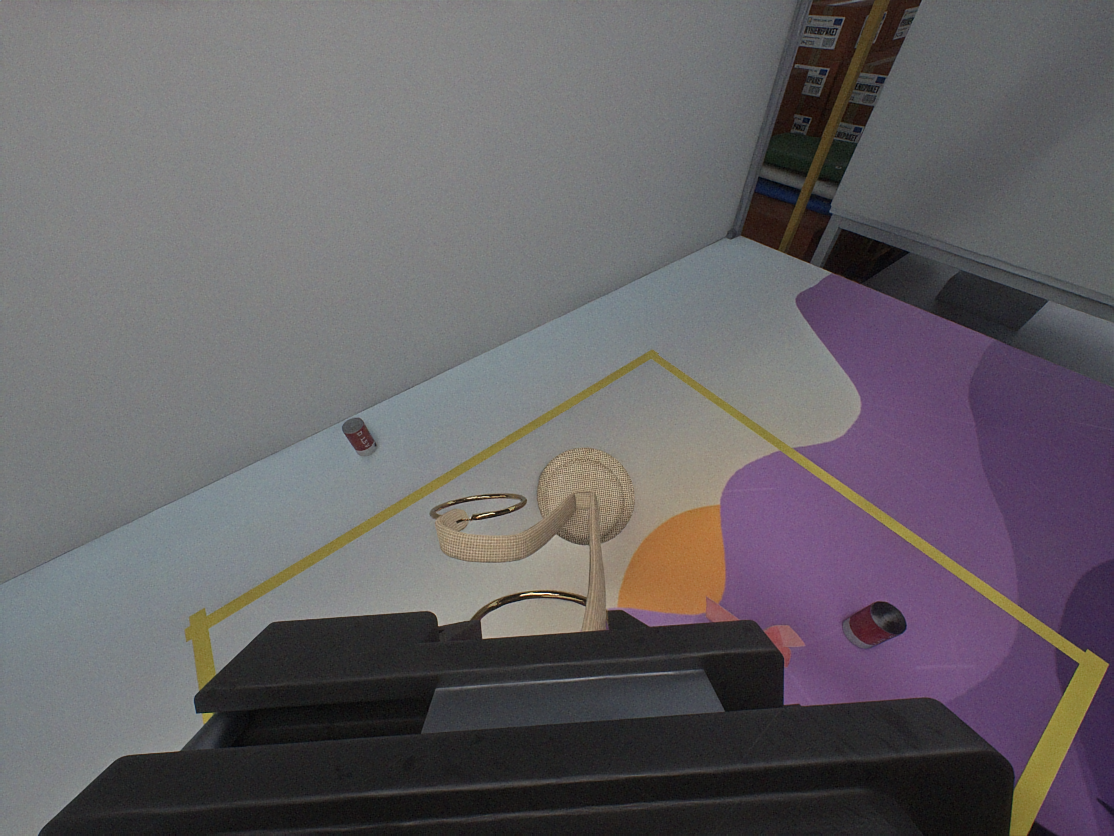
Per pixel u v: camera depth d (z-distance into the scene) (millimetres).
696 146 848
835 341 812
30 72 343
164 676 476
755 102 875
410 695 61
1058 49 945
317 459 674
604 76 642
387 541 574
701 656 61
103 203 410
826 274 970
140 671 481
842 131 2240
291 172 483
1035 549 529
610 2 583
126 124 390
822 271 980
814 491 597
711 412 704
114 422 525
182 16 372
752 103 872
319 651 67
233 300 524
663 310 904
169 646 497
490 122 582
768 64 833
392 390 754
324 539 580
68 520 561
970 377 732
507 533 574
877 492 592
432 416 726
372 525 591
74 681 477
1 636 513
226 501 629
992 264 1199
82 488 548
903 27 2253
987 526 552
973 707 426
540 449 668
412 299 671
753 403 714
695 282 972
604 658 61
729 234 1096
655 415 705
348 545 573
